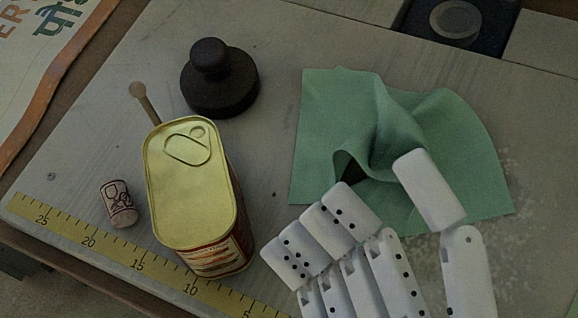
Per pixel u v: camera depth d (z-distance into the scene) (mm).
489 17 555
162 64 554
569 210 435
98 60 615
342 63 528
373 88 482
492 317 189
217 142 408
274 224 459
